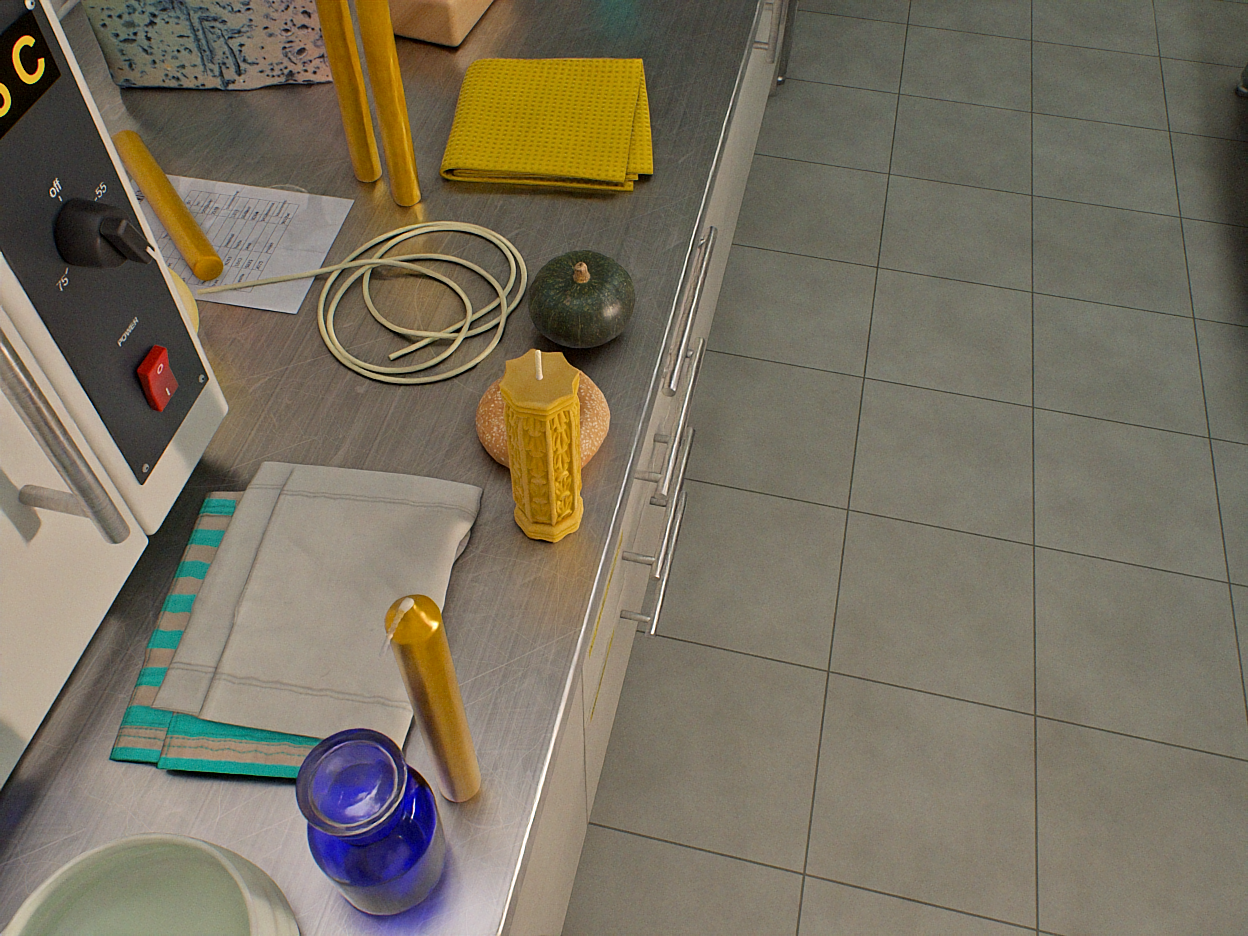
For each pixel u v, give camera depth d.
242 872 0.472
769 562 1.700
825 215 2.210
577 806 1.133
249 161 0.856
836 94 2.467
